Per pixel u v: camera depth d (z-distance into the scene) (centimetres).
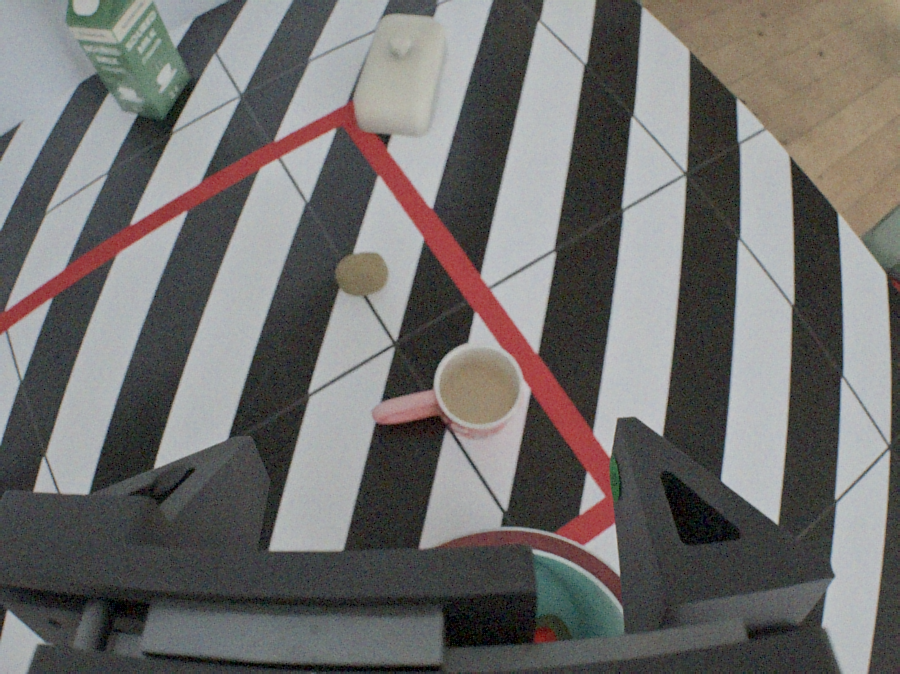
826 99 177.7
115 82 62.3
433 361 58.5
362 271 56.4
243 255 62.0
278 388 57.5
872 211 163.7
